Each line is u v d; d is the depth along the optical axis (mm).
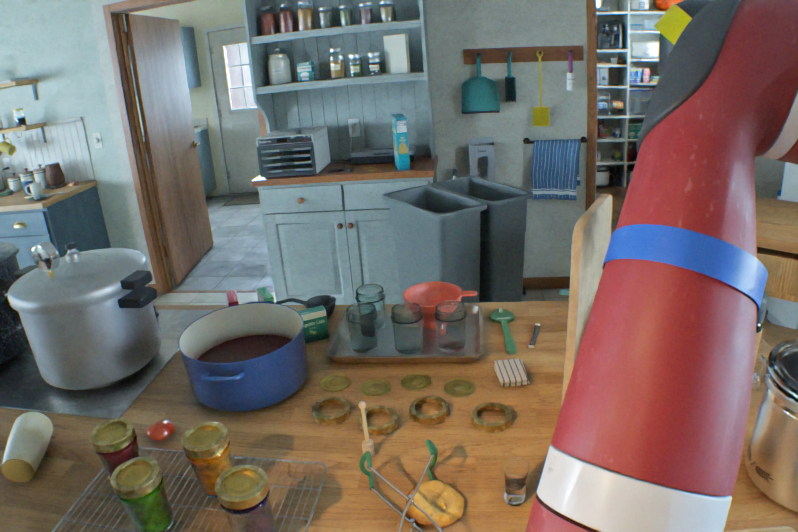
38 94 3564
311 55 3233
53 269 1083
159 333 1280
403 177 2986
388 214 3106
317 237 3214
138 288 1096
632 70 5383
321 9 2962
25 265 3413
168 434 960
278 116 3397
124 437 791
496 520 745
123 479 707
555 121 3198
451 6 3040
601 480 255
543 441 897
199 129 6374
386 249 3183
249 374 1000
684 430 244
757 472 723
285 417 1023
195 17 6134
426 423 972
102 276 1098
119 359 1129
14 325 1262
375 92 3267
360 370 1165
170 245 4021
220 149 6680
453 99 3237
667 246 267
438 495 783
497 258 2558
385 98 3273
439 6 3049
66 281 1069
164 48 4007
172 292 4017
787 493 674
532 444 893
